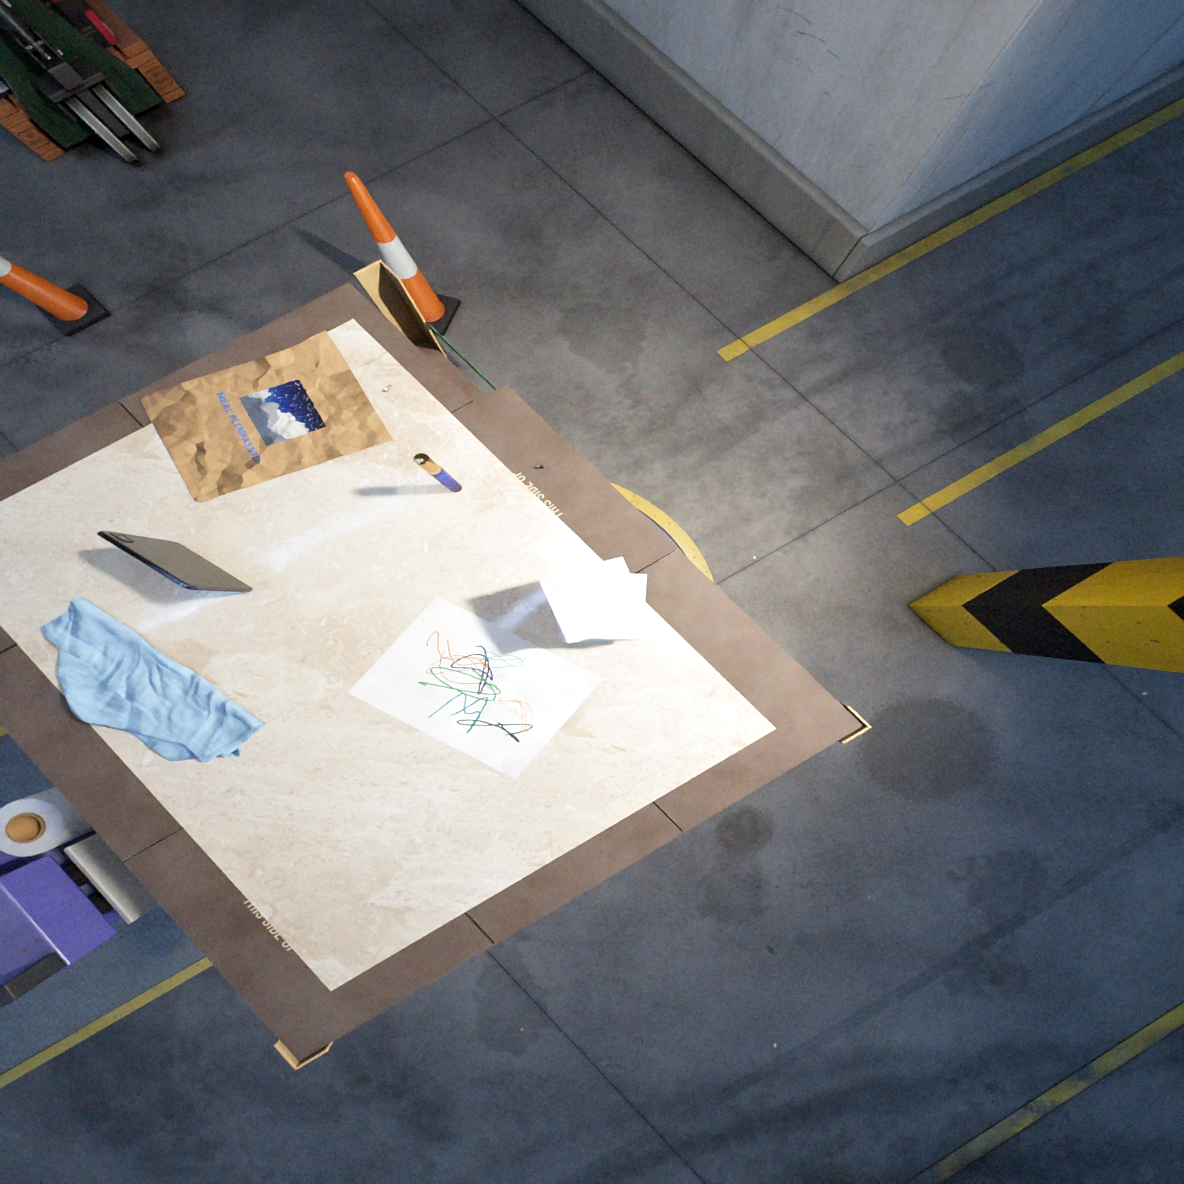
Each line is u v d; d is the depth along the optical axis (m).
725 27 1.141
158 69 1.381
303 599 0.420
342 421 0.434
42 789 1.265
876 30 0.947
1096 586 0.875
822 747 0.409
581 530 0.427
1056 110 1.161
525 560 0.423
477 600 0.420
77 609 0.411
